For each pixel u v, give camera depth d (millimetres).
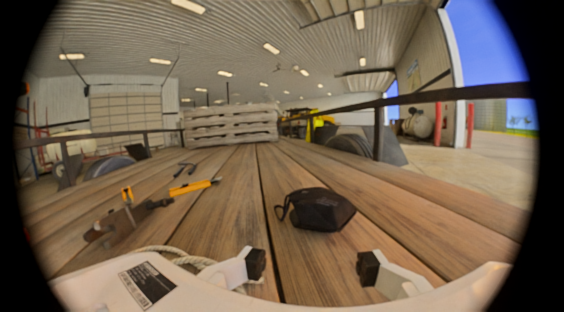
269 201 321
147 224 206
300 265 144
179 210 275
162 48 4641
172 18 3121
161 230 198
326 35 5413
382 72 8470
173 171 605
